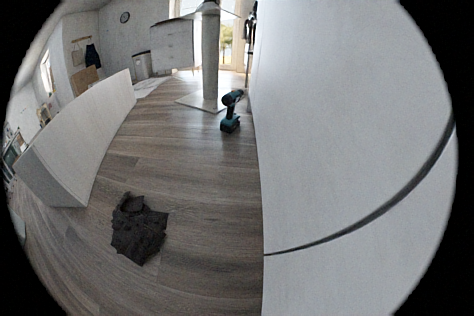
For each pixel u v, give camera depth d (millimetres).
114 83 651
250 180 525
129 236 278
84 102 363
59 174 200
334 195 78
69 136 275
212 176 530
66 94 1104
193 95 1138
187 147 644
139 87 1451
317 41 84
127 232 281
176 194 459
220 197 465
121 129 753
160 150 619
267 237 214
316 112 110
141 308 136
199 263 296
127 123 810
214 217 410
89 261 176
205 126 783
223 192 481
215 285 250
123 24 1156
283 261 129
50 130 153
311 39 93
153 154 596
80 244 202
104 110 568
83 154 375
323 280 53
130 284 190
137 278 215
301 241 107
